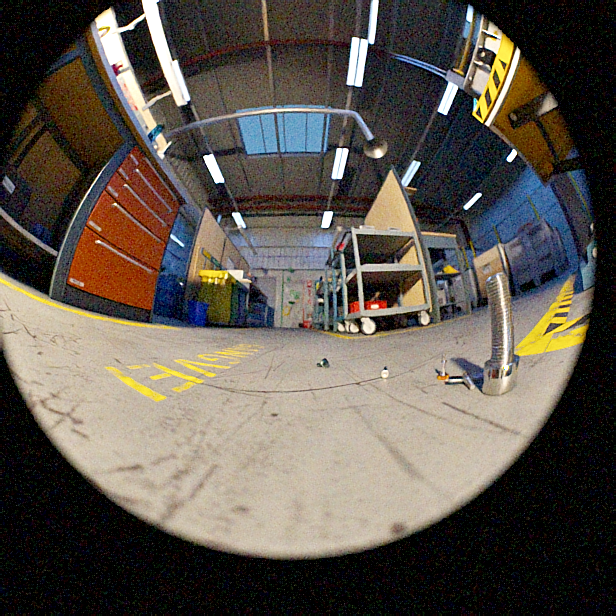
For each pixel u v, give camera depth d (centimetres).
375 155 234.9
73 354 7.0
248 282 325.3
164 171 80.2
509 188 311.7
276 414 12.6
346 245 166.4
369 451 5.7
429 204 728.1
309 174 651.6
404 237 147.1
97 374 7.5
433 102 276.4
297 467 5.1
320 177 641.7
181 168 522.2
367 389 17.8
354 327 148.5
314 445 7.5
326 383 22.4
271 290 717.1
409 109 332.3
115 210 52.7
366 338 92.2
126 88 57.5
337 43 166.5
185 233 598.0
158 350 28.2
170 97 300.3
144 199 72.1
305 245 795.4
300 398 17.0
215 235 310.7
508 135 21.3
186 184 572.1
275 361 39.1
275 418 11.8
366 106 364.3
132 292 64.8
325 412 13.0
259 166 615.6
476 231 578.3
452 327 60.2
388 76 256.2
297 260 778.1
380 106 353.2
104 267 47.6
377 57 212.0
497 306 8.0
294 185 712.7
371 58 219.9
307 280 726.1
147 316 75.6
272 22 149.3
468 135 316.3
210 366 27.2
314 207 710.9
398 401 12.2
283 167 621.7
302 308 682.5
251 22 143.4
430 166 513.9
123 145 47.6
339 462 5.2
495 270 159.3
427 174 556.1
